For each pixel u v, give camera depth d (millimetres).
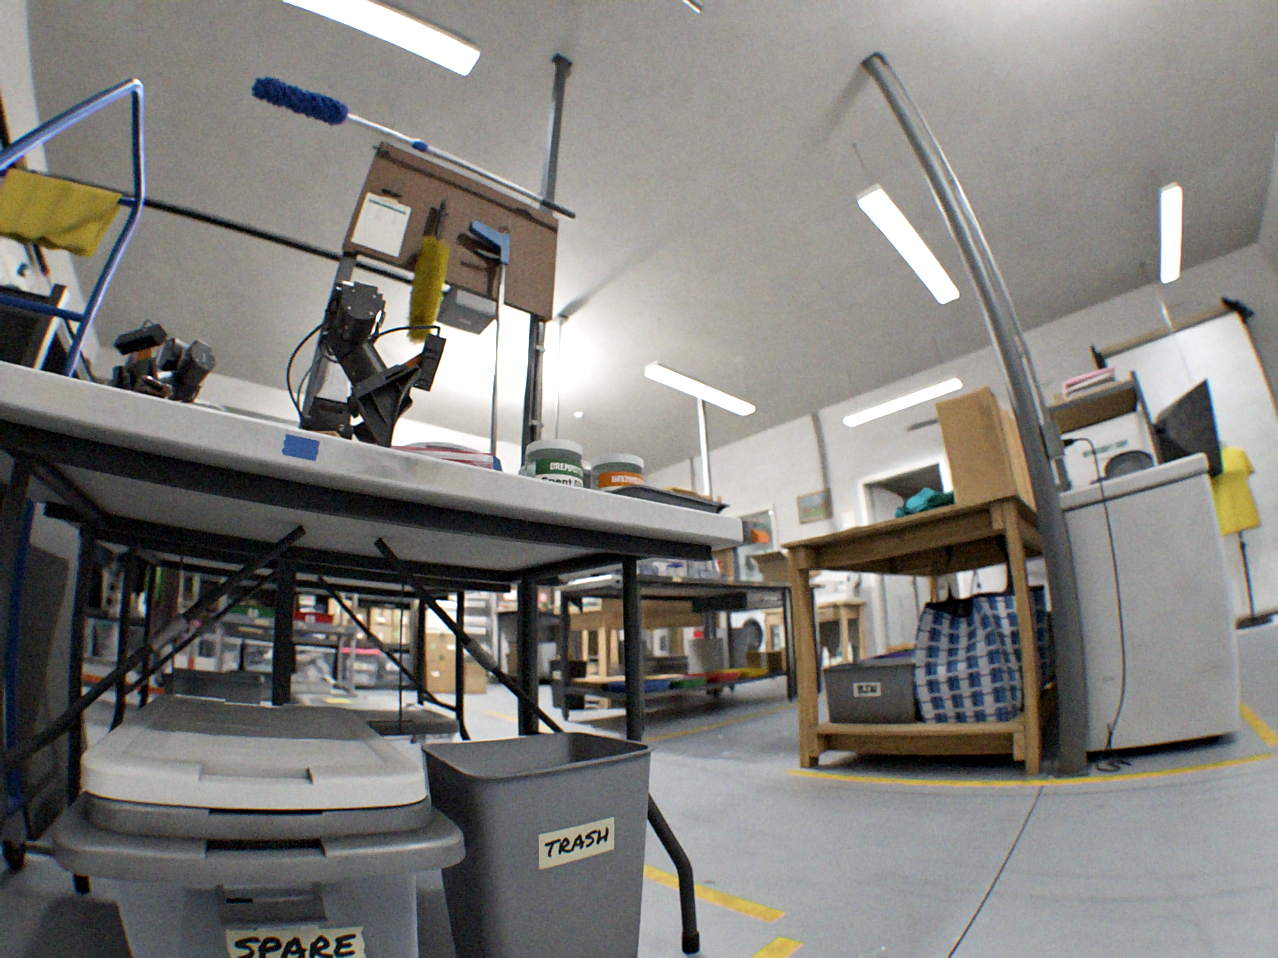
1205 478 964
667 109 2375
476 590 1368
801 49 1983
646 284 3845
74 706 408
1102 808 776
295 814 386
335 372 815
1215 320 2575
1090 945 380
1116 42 1462
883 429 5421
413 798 468
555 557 986
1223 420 2506
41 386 295
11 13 758
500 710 3634
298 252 3137
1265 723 733
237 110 1962
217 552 957
